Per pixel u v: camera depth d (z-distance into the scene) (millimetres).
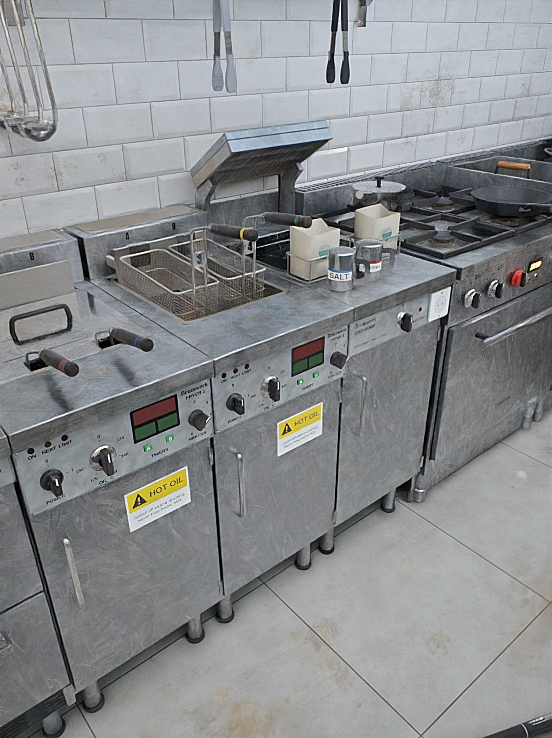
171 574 1402
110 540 1242
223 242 1887
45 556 1150
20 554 1112
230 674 1577
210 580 1504
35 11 1415
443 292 1657
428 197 2369
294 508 1623
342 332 1454
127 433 1149
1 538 1074
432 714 1479
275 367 1347
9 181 1516
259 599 1787
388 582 1838
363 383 1551
